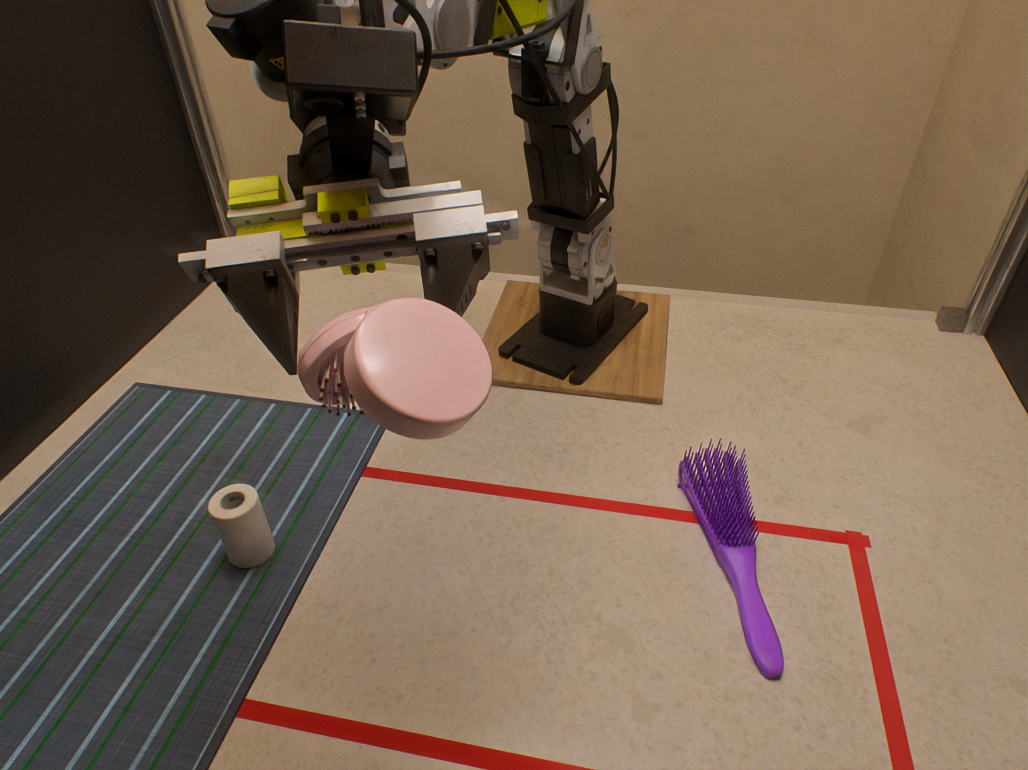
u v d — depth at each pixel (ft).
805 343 3.186
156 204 3.200
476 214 1.362
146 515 2.410
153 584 2.189
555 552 2.285
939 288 4.147
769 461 2.600
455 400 1.162
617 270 5.760
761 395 2.900
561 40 2.146
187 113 3.298
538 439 2.707
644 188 5.286
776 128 4.844
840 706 1.877
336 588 2.186
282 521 2.383
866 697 1.895
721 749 1.793
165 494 2.486
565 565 2.244
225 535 2.128
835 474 2.544
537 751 1.794
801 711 1.867
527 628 2.069
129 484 2.526
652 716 1.861
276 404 2.868
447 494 2.489
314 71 1.139
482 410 2.845
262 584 2.184
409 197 1.391
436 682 1.942
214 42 3.946
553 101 2.259
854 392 2.909
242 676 1.948
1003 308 3.078
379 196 1.375
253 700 1.907
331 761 1.780
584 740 1.814
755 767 1.758
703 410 2.830
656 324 3.253
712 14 4.490
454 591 2.172
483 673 1.961
